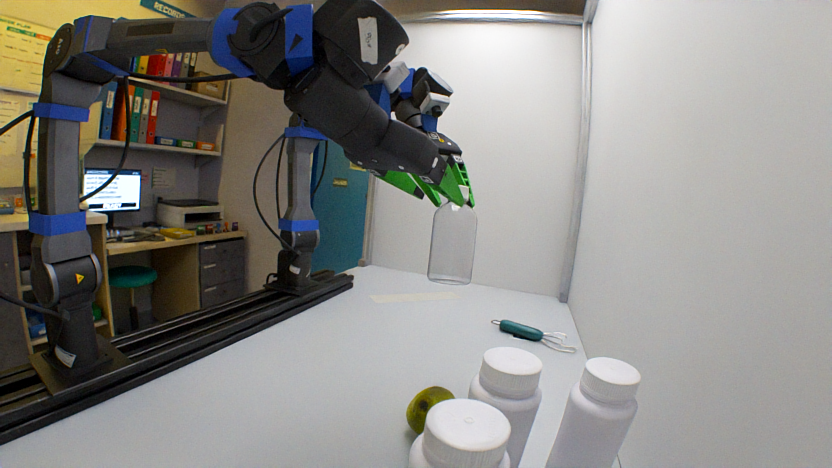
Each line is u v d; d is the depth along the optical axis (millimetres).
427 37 1212
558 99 1078
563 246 1114
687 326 276
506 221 1174
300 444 359
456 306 958
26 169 259
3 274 780
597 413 259
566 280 1096
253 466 307
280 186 2127
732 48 210
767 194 174
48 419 247
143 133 1638
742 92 203
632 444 323
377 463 347
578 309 864
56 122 277
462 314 896
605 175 756
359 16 235
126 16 1501
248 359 536
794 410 111
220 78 313
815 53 113
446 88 545
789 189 149
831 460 74
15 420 208
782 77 149
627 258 520
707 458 177
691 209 305
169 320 533
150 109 1618
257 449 335
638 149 512
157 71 1600
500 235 1185
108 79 321
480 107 1172
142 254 1924
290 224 784
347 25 237
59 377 283
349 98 265
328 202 2440
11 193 1086
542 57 1080
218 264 1981
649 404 315
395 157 310
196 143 2044
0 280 768
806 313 121
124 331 1726
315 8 1961
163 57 1612
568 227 1104
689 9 285
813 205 125
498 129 1158
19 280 854
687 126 321
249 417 389
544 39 1070
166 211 1932
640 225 474
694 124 302
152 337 469
